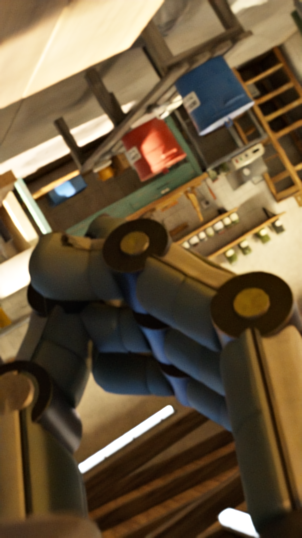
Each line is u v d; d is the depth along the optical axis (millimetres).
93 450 8217
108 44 1146
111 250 160
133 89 6603
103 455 7282
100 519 7133
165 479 8143
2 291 7519
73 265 162
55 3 853
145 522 6397
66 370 172
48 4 844
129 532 6297
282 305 140
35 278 166
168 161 5350
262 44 8142
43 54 1018
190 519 5067
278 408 130
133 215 7896
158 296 153
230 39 4360
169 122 8162
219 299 145
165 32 4668
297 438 127
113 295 163
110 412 8319
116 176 8390
